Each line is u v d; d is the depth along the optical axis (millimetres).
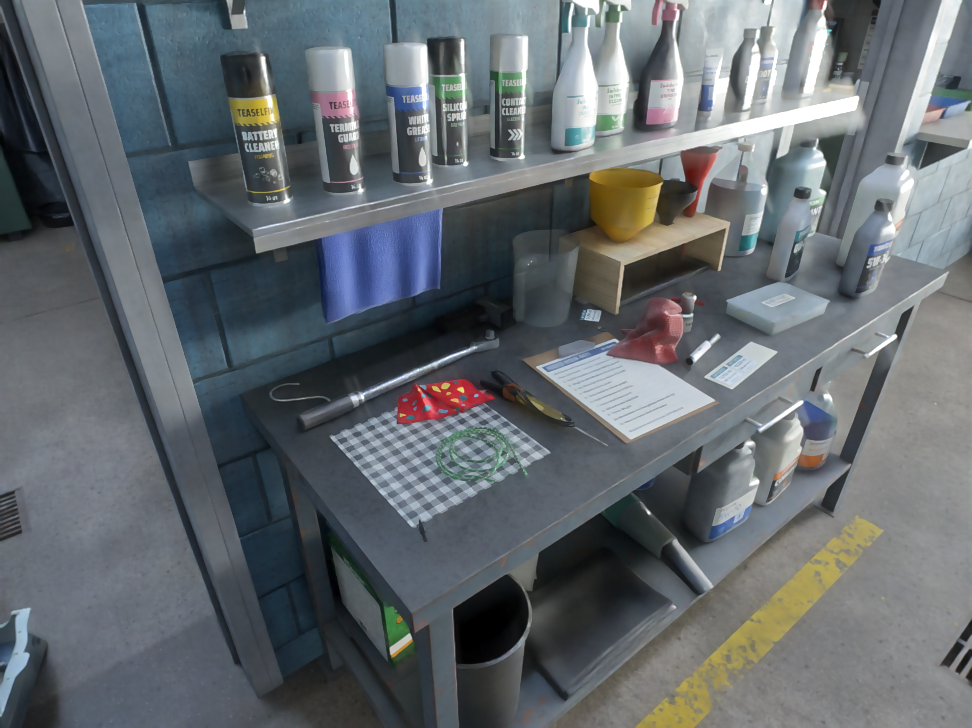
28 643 1641
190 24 910
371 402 1180
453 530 908
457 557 865
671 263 1728
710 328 1416
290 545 1456
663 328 1283
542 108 1373
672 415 1132
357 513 937
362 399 1155
